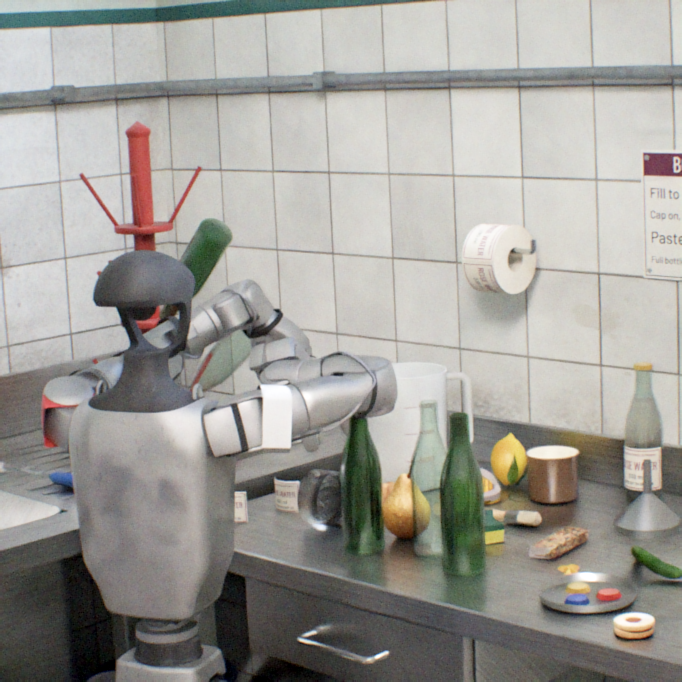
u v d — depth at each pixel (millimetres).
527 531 2395
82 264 3193
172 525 2107
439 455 2649
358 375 2167
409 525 2358
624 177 2538
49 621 2533
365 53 2883
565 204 2627
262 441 2096
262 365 2280
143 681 2180
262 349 2452
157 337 2342
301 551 2354
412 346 2913
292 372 2236
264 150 3105
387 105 2866
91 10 3149
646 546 2289
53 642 2541
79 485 2153
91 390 2219
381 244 2928
